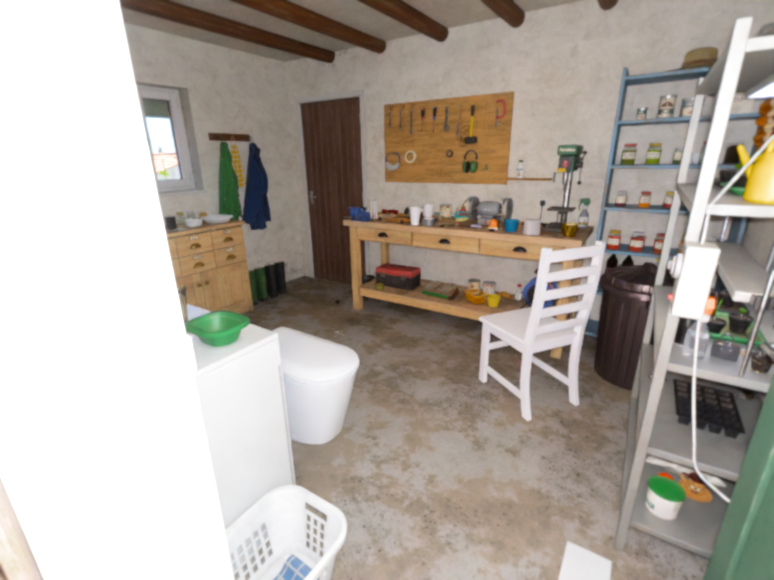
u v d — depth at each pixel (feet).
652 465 5.609
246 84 12.809
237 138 12.786
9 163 1.168
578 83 9.345
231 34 9.806
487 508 5.468
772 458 2.970
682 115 7.898
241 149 13.038
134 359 1.525
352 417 7.435
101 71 1.320
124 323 1.473
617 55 8.799
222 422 4.098
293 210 15.423
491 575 4.597
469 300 11.022
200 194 12.088
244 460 4.442
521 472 6.075
